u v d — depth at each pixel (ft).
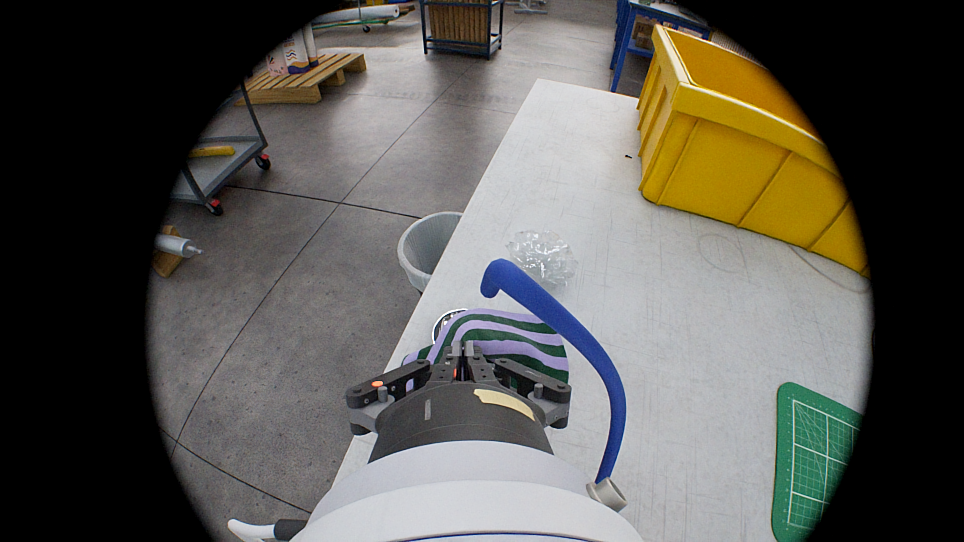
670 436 0.927
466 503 0.175
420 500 0.177
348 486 0.225
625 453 0.895
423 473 0.212
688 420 0.956
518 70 8.864
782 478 0.858
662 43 1.412
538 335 1.070
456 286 1.170
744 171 1.248
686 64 1.806
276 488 2.916
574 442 0.903
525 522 0.168
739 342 1.122
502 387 0.586
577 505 0.197
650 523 0.798
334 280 4.315
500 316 1.033
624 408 0.277
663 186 1.422
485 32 8.843
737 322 1.170
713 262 1.334
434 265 3.946
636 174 1.646
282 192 5.285
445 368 0.607
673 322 1.148
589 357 0.217
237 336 3.767
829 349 1.136
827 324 1.205
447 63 8.931
